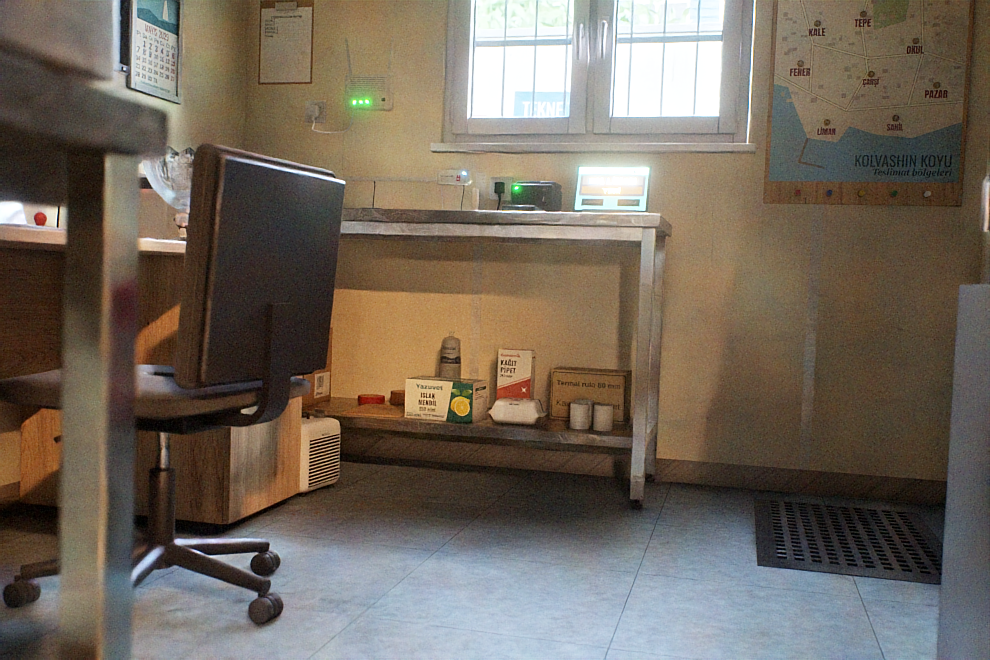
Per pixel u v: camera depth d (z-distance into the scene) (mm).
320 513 2755
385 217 3097
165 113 751
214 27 3513
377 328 3655
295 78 3686
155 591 2032
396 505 2888
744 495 3219
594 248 3439
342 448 3710
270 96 3724
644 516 2867
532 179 3484
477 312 3553
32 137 657
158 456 1955
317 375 3452
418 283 3607
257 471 2612
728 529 2748
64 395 730
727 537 2658
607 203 3197
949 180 3127
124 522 751
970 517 1408
